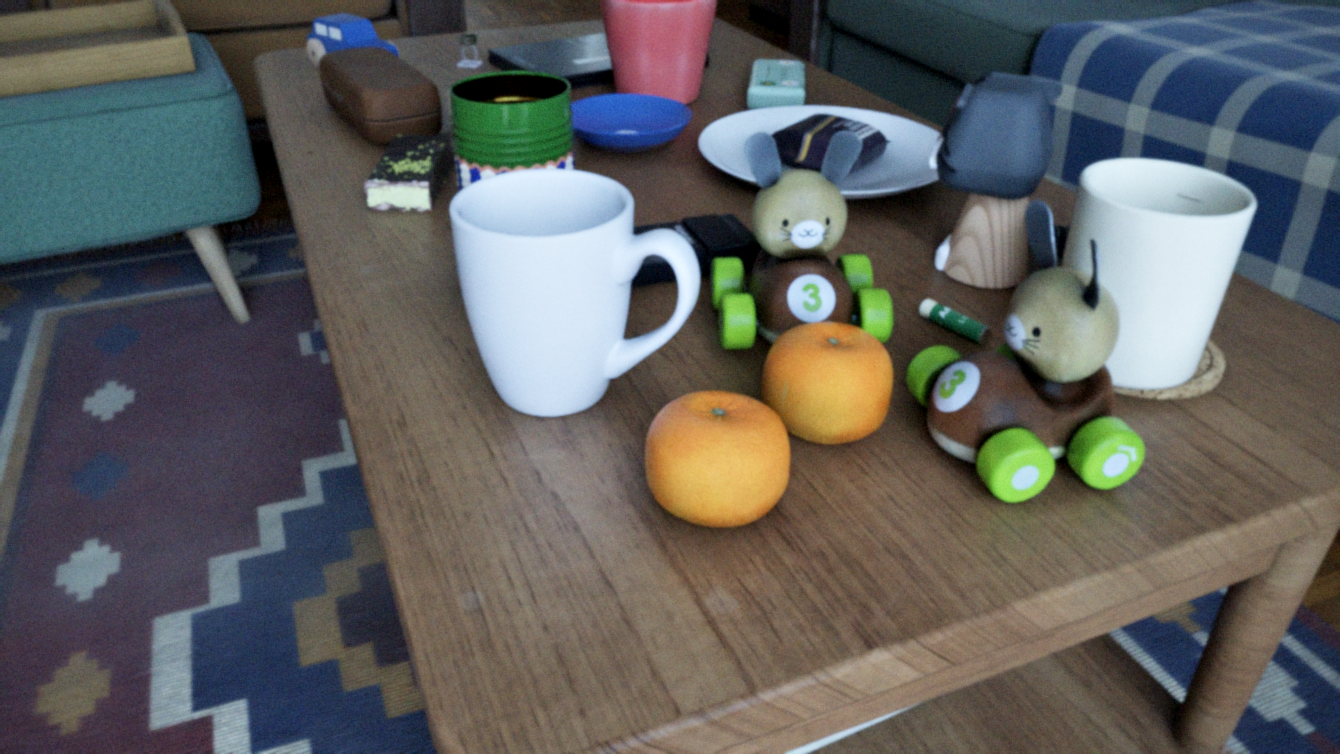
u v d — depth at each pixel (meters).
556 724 0.334
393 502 0.433
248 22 1.628
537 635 0.368
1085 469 0.431
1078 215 0.488
